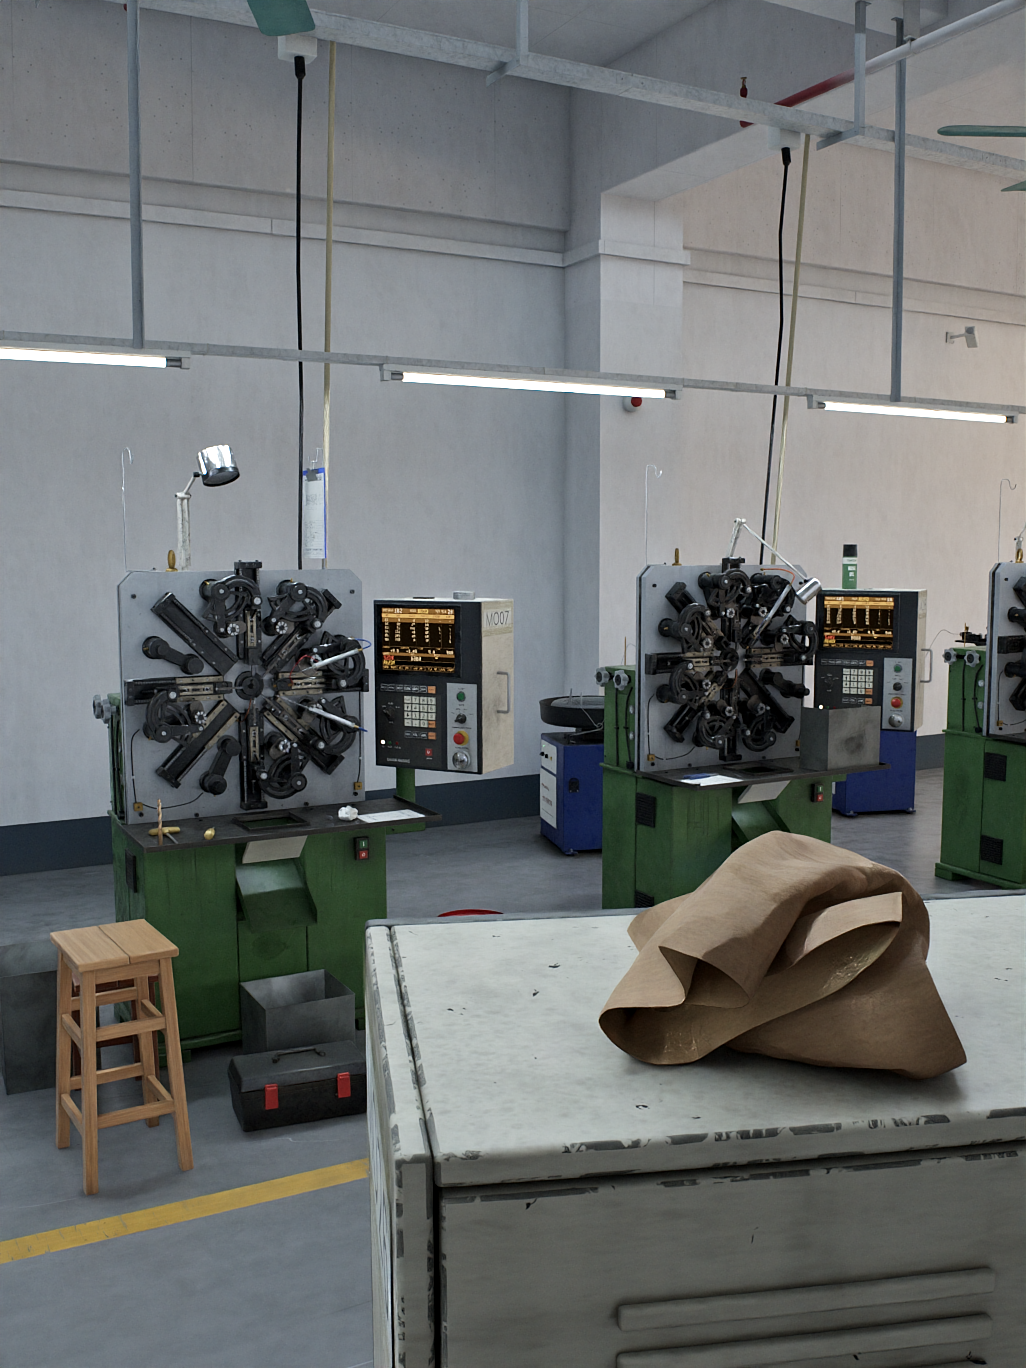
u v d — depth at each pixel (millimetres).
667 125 6922
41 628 6672
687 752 5387
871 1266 415
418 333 7522
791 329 5419
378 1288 561
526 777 8160
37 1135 3710
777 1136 408
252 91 6850
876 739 5368
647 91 4713
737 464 8720
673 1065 460
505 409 7841
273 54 6884
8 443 6506
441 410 7639
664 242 7779
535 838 7570
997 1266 422
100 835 6919
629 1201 400
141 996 3694
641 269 7719
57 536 6666
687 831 5176
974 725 6382
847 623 5560
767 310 8720
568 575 8105
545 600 8103
